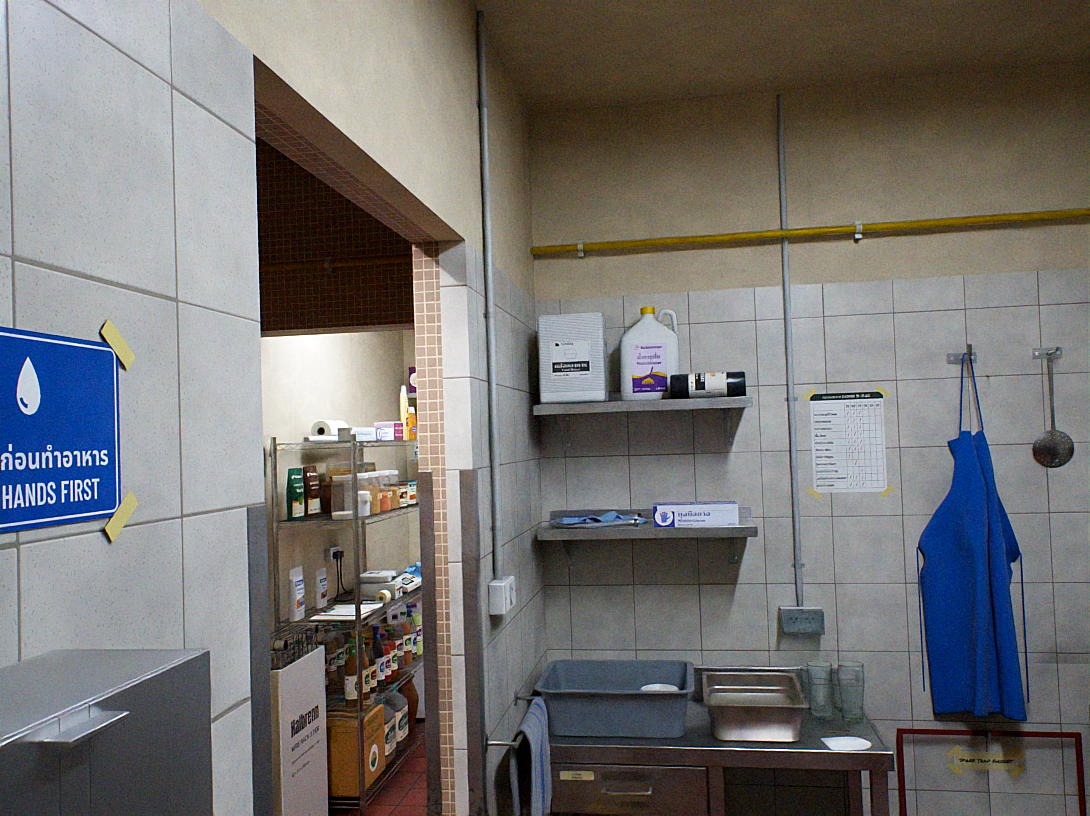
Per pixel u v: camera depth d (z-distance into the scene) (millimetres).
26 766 455
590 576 2755
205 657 622
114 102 739
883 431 2628
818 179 2675
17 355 619
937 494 2602
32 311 637
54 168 665
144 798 549
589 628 2752
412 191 1554
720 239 2664
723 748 2233
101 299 712
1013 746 2556
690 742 2299
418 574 5306
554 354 2565
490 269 2081
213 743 852
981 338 2593
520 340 2528
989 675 2505
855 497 2638
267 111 1156
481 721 1898
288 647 3853
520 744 2085
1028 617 2557
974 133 2609
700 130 2733
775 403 2680
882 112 2651
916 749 2596
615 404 2514
